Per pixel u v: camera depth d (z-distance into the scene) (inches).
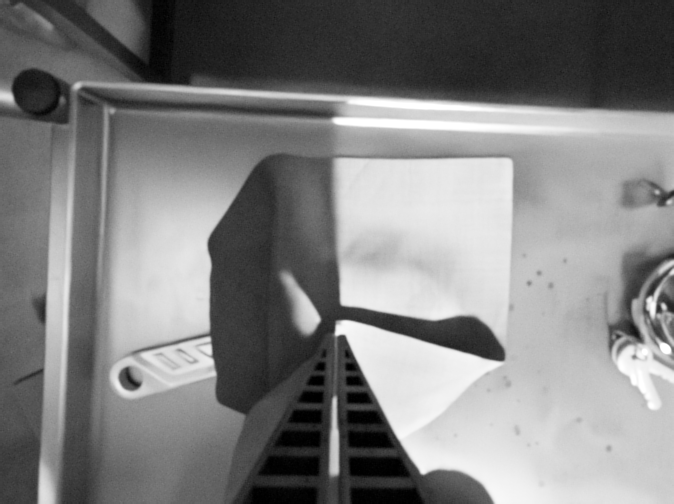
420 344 7.85
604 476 8.89
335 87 42.02
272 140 8.76
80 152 8.10
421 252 8.46
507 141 8.62
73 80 42.73
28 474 44.84
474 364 7.97
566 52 41.23
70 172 7.91
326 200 8.53
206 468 9.13
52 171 8.42
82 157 8.17
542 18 41.14
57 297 8.54
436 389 7.94
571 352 8.79
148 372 8.67
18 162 43.29
